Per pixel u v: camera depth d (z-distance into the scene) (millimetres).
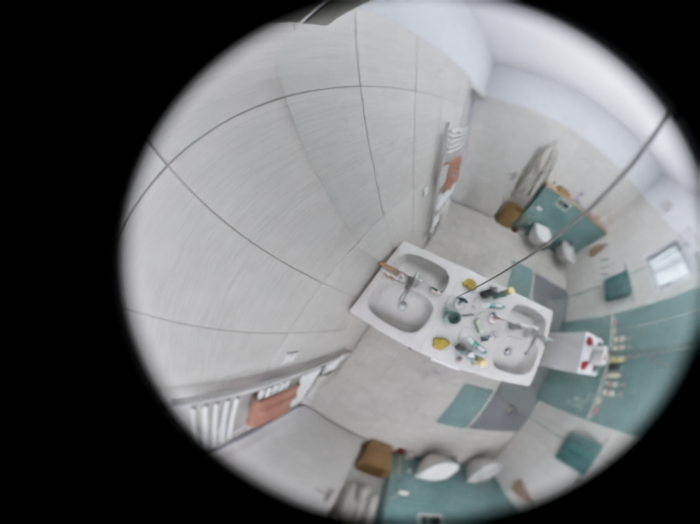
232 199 109
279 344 334
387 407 936
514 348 746
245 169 104
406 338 701
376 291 885
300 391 407
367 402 951
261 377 220
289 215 257
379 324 734
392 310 896
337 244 485
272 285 278
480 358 515
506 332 708
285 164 176
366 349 1311
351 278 695
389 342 1372
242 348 169
